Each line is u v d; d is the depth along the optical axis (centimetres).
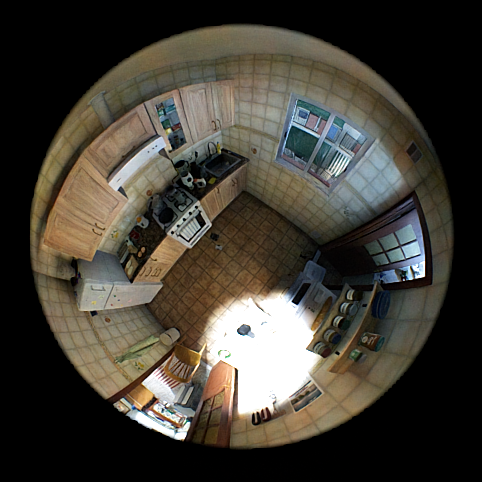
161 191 148.4
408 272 57.5
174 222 138.8
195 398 70.1
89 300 45.4
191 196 150.9
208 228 224.5
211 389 70.5
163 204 140.7
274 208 242.9
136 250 123.0
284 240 226.0
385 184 55.4
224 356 97.9
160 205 134.5
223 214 241.9
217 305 188.1
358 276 156.4
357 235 121.1
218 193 181.8
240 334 106.7
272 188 199.6
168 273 202.9
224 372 98.9
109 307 78.2
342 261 175.4
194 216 162.1
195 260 212.5
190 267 208.1
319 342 55.8
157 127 61.0
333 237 177.3
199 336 166.6
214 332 171.0
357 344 28.7
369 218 97.8
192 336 165.5
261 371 82.1
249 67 38.2
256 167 182.2
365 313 35.6
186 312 181.1
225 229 231.9
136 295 128.8
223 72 50.2
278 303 124.3
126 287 102.8
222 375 93.9
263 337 110.1
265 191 219.0
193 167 153.7
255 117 102.9
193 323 174.8
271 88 57.8
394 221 58.4
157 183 133.5
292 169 142.5
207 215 198.9
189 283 198.9
